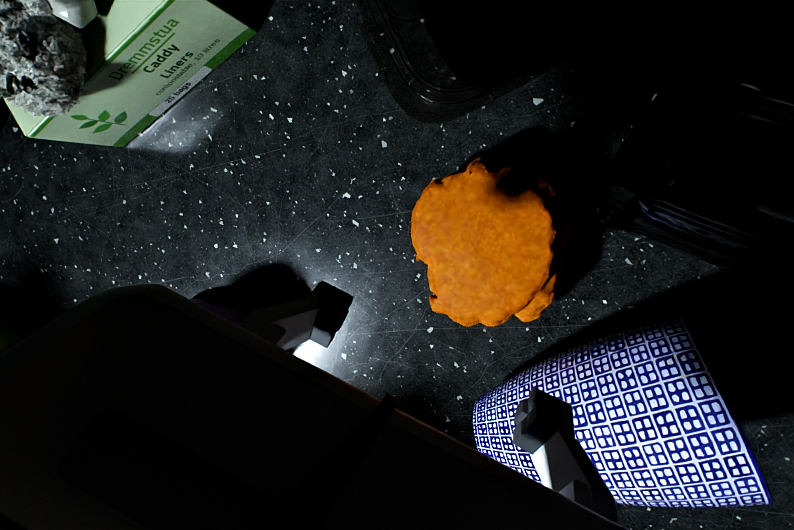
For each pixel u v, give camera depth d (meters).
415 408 0.298
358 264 0.290
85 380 0.097
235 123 0.297
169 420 0.096
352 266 0.292
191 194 0.318
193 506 0.087
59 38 0.219
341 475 0.092
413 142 0.265
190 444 0.094
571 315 0.258
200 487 0.090
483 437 0.233
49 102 0.225
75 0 0.213
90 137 0.294
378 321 0.294
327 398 0.114
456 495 0.104
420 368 0.292
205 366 0.109
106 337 0.106
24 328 0.397
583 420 0.195
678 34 0.218
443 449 0.113
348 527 0.091
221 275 0.324
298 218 0.297
